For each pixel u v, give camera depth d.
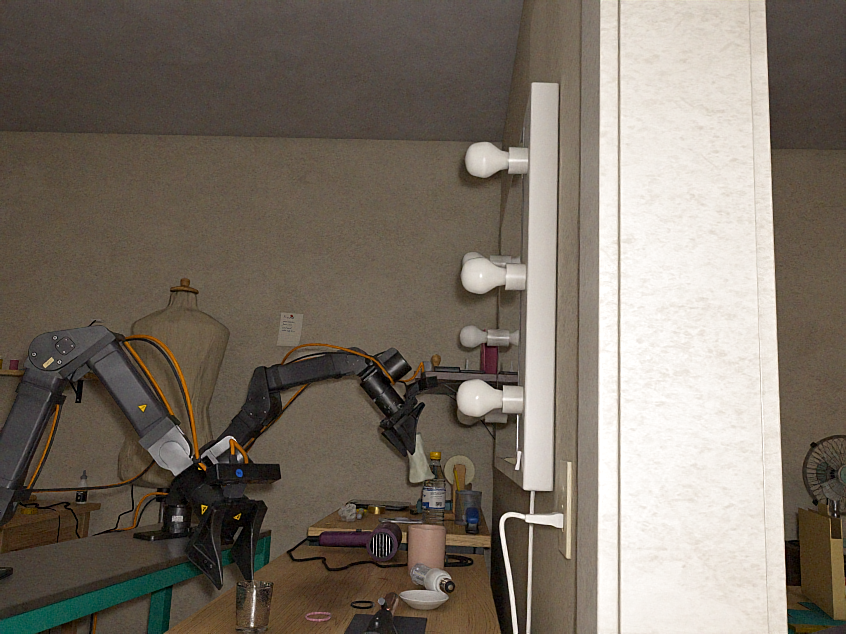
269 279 2.938
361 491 2.784
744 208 0.654
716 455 0.620
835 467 2.515
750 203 0.655
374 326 2.887
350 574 1.560
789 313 2.819
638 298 0.645
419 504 2.469
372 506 2.400
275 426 2.840
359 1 2.054
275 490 2.800
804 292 2.829
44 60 2.468
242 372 2.881
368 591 1.401
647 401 0.630
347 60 2.383
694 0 0.689
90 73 2.550
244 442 1.751
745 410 0.625
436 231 2.938
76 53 2.415
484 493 2.762
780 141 2.859
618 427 0.634
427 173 2.980
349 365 1.717
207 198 3.007
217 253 2.966
